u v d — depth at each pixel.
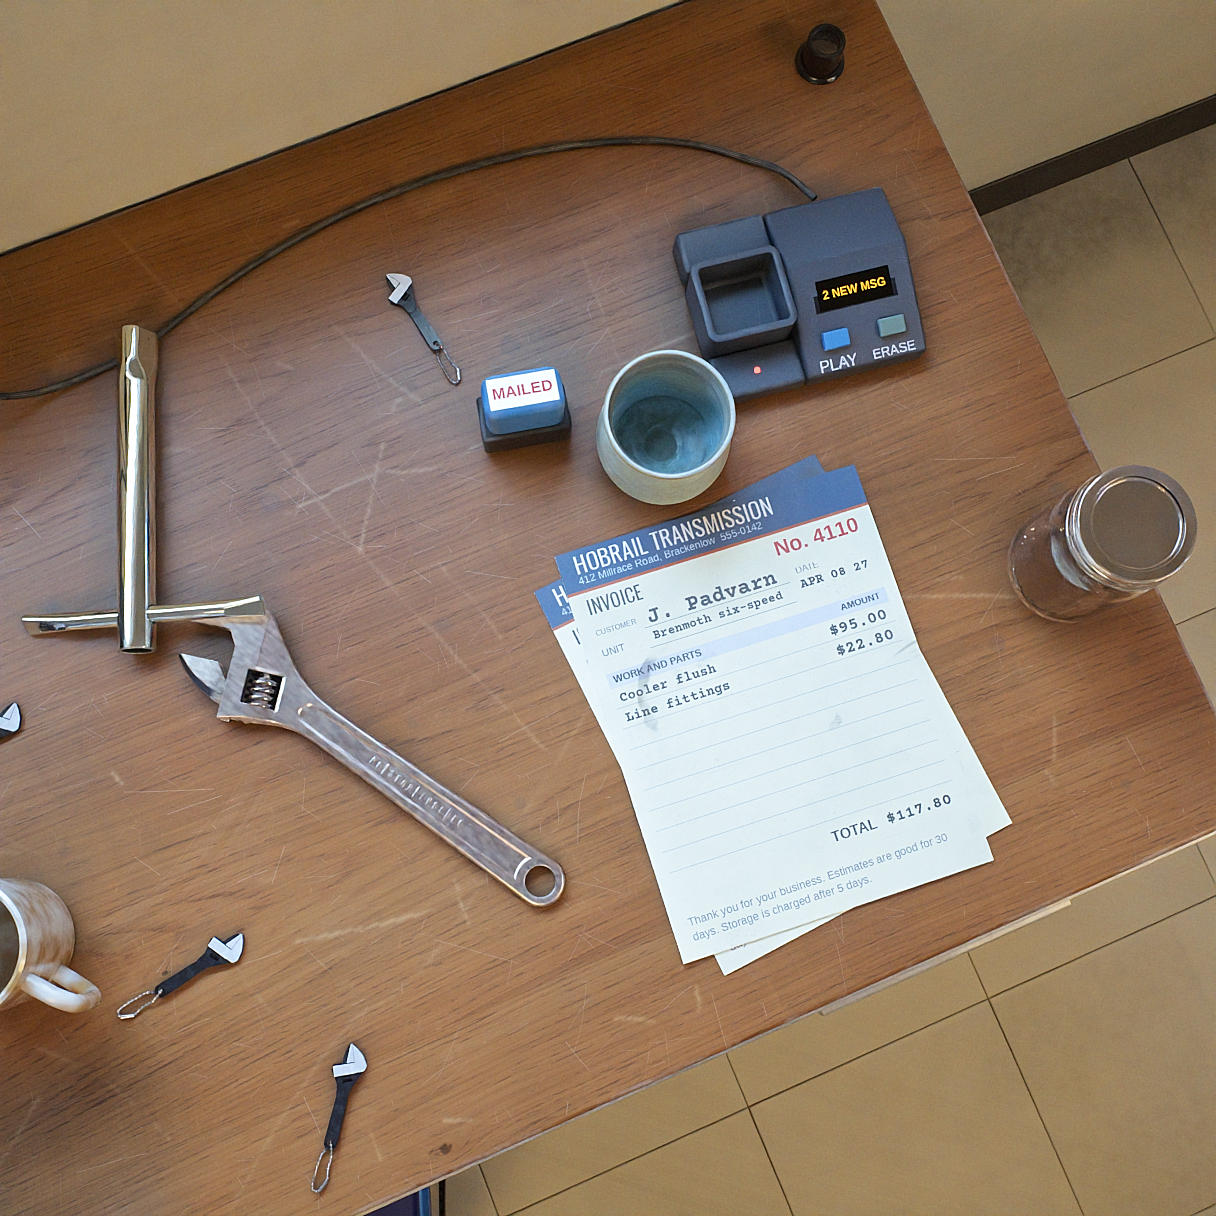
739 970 0.935
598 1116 1.632
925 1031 1.660
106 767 0.943
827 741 0.959
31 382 0.984
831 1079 1.647
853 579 0.978
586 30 1.040
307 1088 0.914
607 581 0.972
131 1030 0.916
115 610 0.940
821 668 0.967
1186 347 1.807
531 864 0.934
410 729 0.953
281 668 0.944
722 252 0.986
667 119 1.031
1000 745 0.965
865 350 0.984
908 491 0.992
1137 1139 1.648
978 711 0.968
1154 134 1.797
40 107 0.872
